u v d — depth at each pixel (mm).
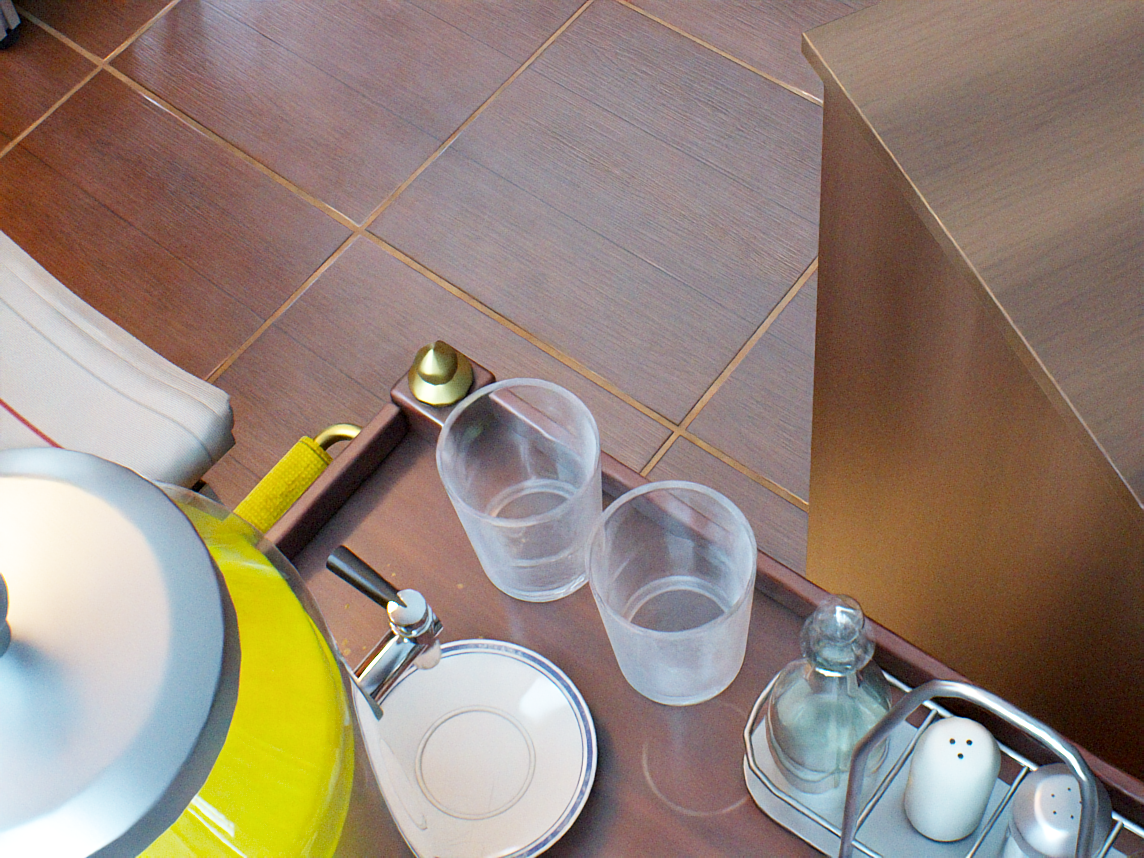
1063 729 1006
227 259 1870
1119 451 775
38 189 1940
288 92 2017
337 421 1740
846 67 924
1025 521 941
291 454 927
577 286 1832
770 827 752
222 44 2069
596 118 1974
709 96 1988
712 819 755
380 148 1959
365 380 1769
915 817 730
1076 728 984
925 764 693
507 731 778
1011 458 926
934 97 909
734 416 1728
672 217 1884
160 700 420
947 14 945
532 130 1967
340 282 1847
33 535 447
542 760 767
